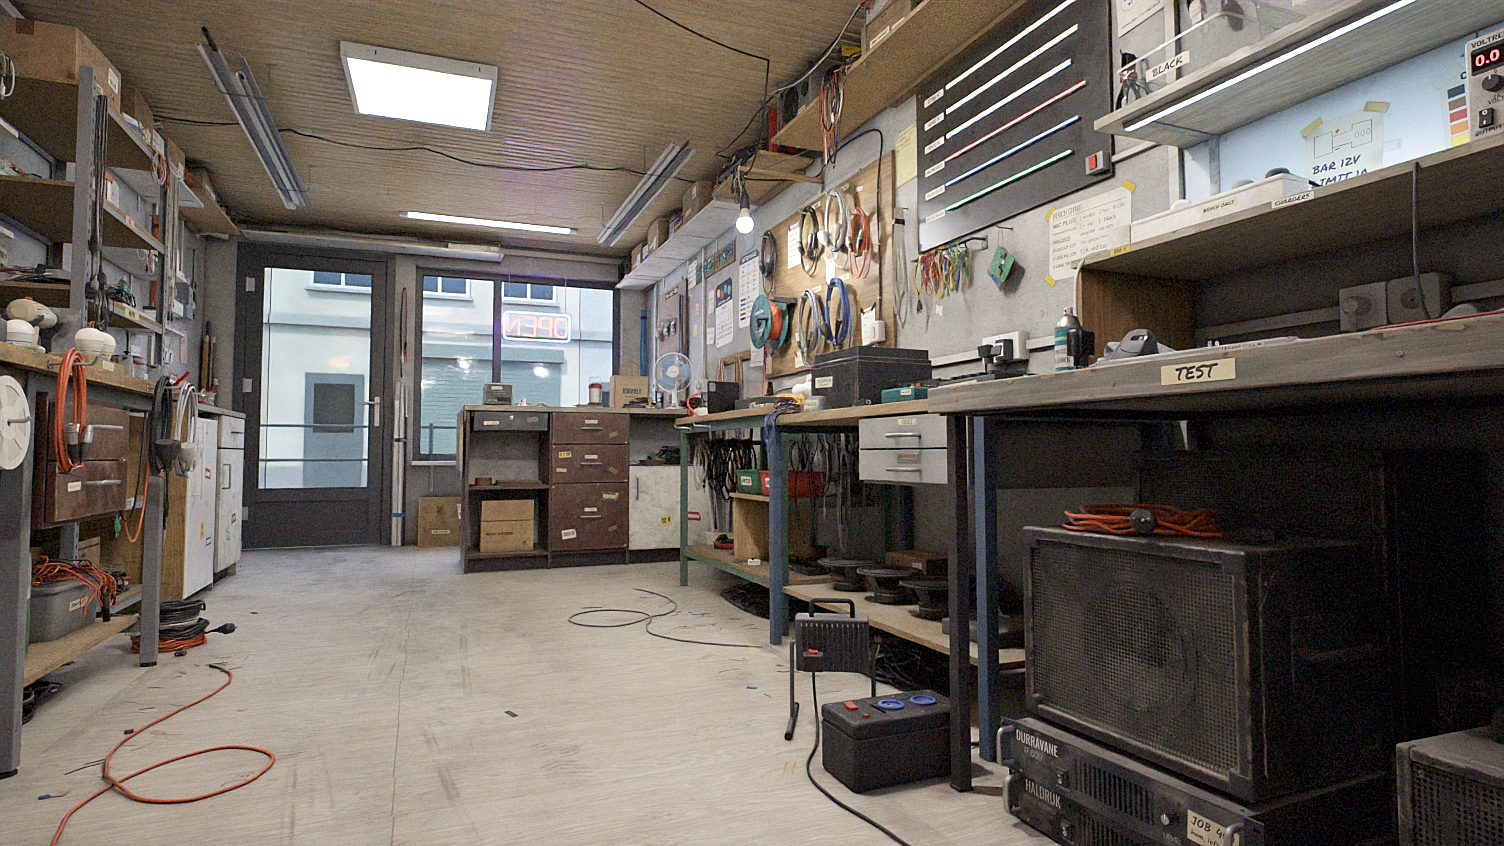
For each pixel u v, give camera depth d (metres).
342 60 3.248
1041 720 1.444
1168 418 1.837
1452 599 1.323
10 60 2.418
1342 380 0.906
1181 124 1.815
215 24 3.088
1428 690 1.294
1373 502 1.288
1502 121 1.098
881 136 3.274
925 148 2.974
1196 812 1.116
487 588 3.986
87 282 2.610
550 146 4.321
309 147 4.325
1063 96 2.318
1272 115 1.758
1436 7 1.341
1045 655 1.428
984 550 1.748
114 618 2.464
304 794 1.569
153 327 3.284
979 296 2.691
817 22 3.082
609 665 2.525
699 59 3.370
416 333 6.164
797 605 3.319
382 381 5.974
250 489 5.617
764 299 4.011
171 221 3.422
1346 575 1.175
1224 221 1.455
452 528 5.836
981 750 1.746
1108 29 2.183
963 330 2.768
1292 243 1.586
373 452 5.929
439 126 4.056
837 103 3.193
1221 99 1.688
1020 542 2.486
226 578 4.327
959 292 2.792
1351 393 1.316
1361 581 1.188
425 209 5.409
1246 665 1.082
